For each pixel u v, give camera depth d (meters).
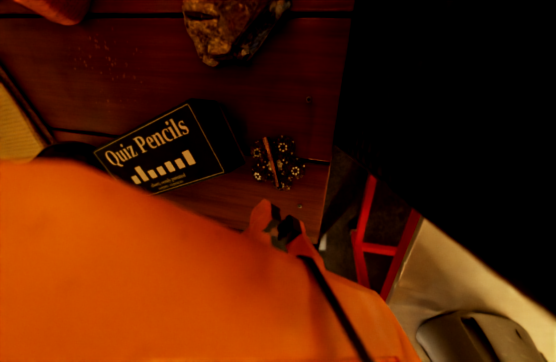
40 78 0.226
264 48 0.162
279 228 0.131
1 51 0.220
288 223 0.128
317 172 0.206
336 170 0.965
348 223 1.105
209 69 0.180
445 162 0.059
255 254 0.064
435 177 0.063
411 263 0.358
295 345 0.052
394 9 0.095
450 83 0.059
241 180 0.233
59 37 0.197
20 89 0.241
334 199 1.048
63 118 0.248
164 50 0.180
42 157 0.203
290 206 0.236
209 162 0.176
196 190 0.258
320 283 0.077
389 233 1.077
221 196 0.253
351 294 0.098
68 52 0.202
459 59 0.056
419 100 0.073
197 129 0.163
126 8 0.171
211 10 0.146
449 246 0.323
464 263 0.333
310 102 0.174
